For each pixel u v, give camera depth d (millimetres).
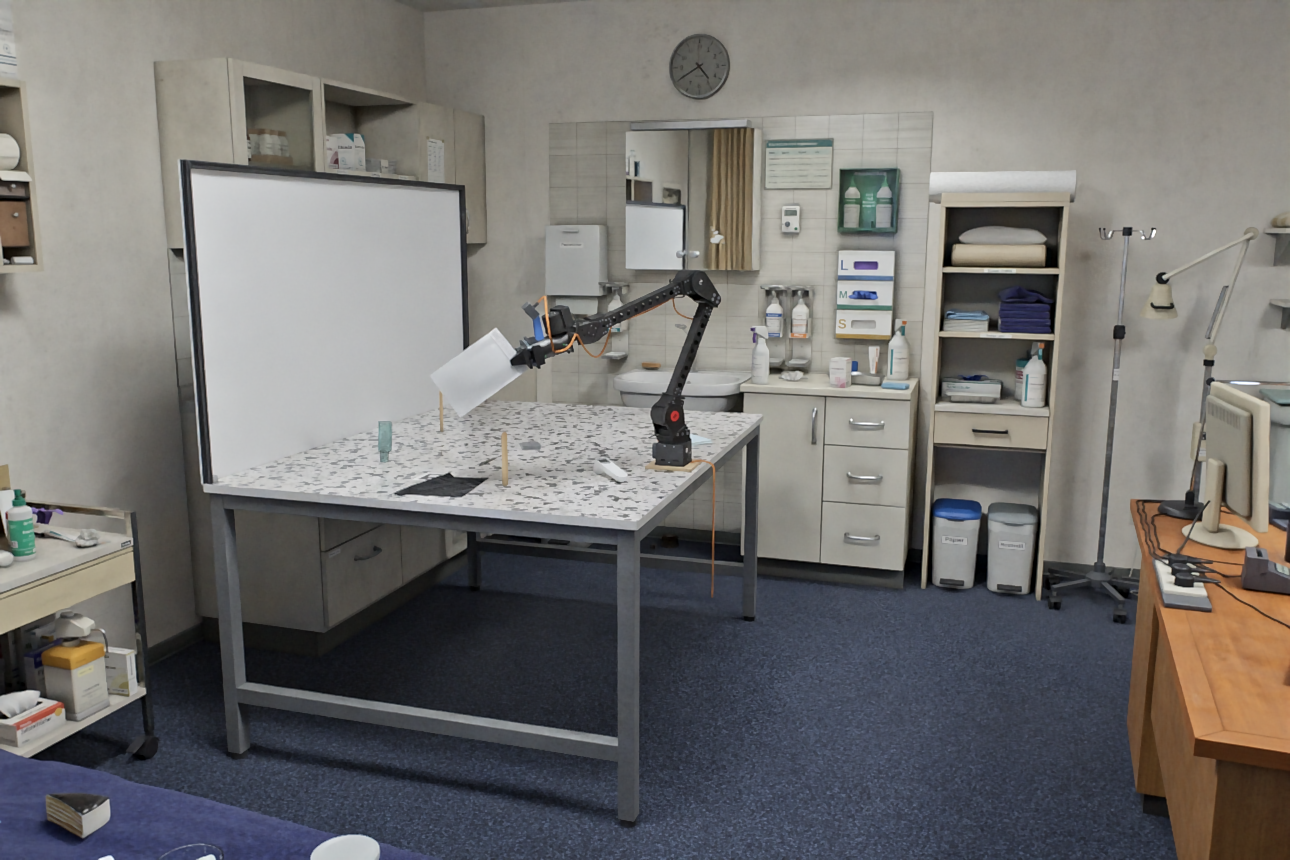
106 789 1647
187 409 3782
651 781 2947
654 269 5067
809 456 4498
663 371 5031
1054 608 4314
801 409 4474
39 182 3188
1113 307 4481
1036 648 3898
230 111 3524
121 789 1647
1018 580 4458
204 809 1591
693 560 4202
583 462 3201
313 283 3353
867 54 4614
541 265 5253
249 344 3073
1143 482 4561
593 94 5024
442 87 5257
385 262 3755
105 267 3443
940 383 4734
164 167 3638
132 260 3549
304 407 3344
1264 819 1637
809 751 3120
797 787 2917
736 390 4651
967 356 4679
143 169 3572
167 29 3637
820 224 4790
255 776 2968
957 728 3267
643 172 4829
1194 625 2092
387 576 4107
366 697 3473
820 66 4684
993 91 4484
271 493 2855
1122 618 4131
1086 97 4378
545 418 3954
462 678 3623
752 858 2586
